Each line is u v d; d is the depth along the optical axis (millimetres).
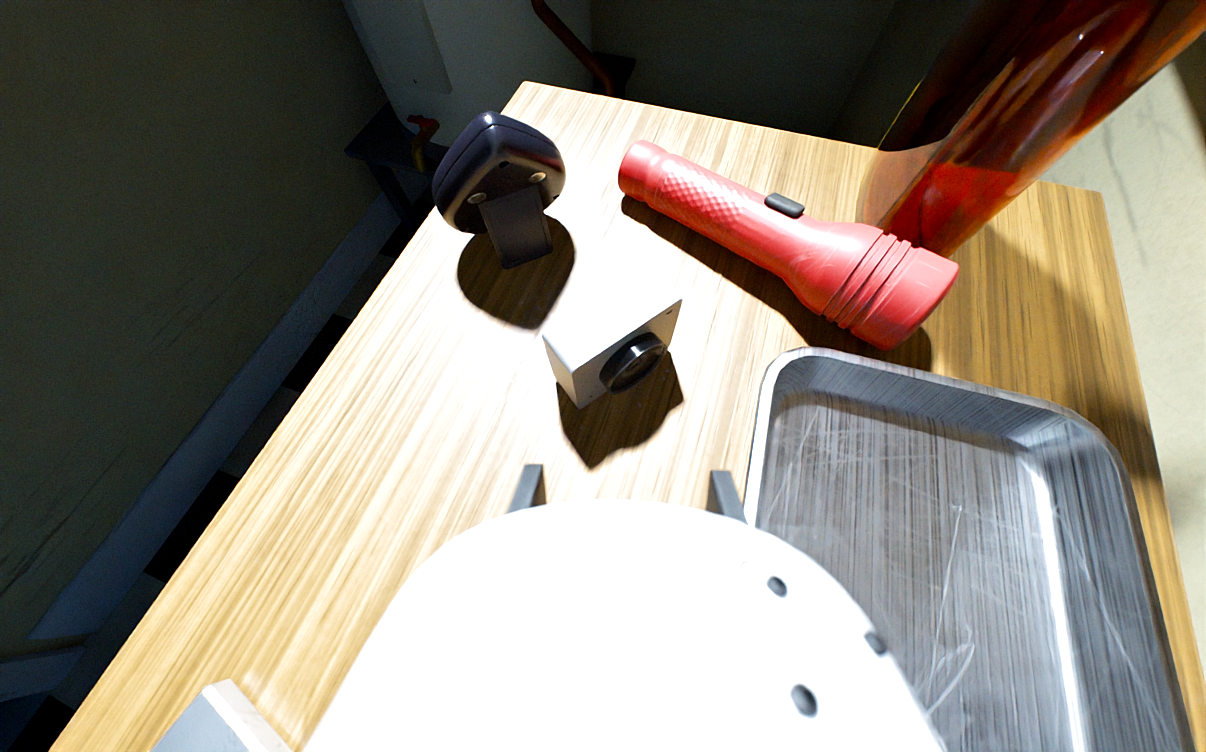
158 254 777
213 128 799
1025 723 134
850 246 173
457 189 177
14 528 703
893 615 148
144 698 147
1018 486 166
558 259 227
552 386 195
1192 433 178
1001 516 161
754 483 148
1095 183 264
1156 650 124
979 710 136
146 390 823
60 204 643
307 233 1049
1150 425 178
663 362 198
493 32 732
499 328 209
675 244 229
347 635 154
